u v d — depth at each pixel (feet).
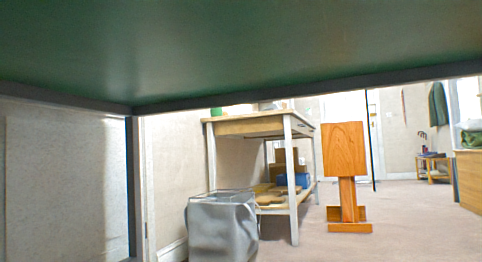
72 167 3.642
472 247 5.400
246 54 2.162
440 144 15.371
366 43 2.082
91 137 3.954
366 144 18.333
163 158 5.422
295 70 2.653
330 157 7.097
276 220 8.595
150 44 1.877
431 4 1.565
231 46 1.989
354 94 18.772
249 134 8.045
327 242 6.228
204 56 2.153
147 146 4.948
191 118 6.547
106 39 1.765
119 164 4.398
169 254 5.253
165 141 5.527
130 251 3.796
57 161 3.461
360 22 1.733
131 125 3.896
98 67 2.265
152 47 1.928
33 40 1.724
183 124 6.199
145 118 4.965
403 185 14.688
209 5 1.441
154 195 5.083
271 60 2.332
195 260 5.104
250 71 2.601
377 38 2.000
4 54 1.910
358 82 2.969
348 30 1.838
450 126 13.582
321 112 19.310
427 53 2.392
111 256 4.088
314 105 19.540
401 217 8.043
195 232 5.145
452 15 1.714
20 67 2.170
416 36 2.007
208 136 6.901
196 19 1.577
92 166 3.929
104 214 4.053
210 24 1.645
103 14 1.470
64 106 3.022
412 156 17.432
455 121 13.358
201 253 5.080
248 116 6.519
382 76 2.897
